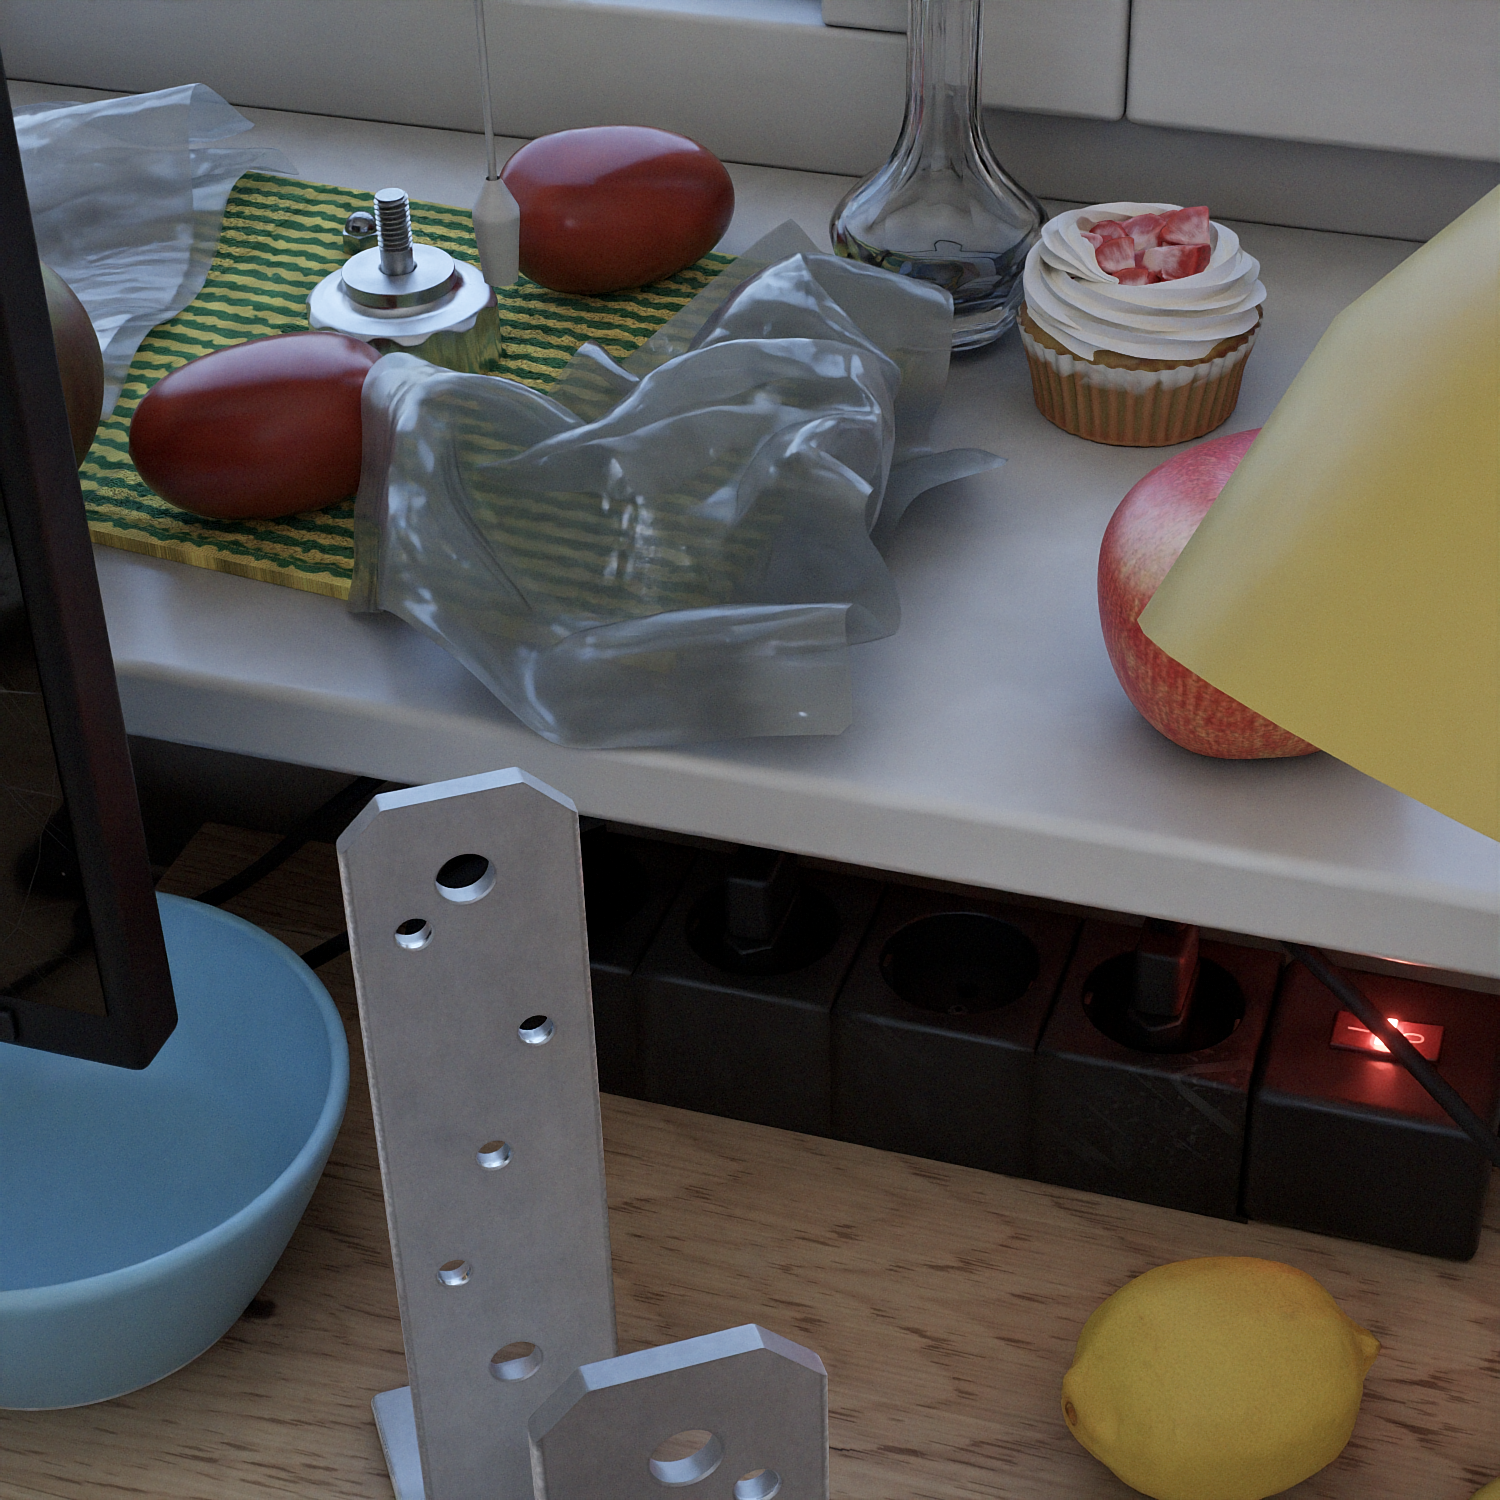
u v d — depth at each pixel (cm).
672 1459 68.2
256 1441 68.9
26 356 53.1
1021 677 71.7
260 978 74.7
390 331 81.4
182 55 99.6
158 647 73.8
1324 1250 72.9
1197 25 85.6
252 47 98.5
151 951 61.7
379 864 54.9
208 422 74.5
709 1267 73.0
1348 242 89.8
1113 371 78.4
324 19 97.1
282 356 75.4
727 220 86.7
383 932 55.8
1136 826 66.9
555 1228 61.5
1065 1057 72.5
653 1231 74.1
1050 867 67.8
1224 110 86.8
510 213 80.6
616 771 70.2
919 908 77.0
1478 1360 69.9
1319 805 67.3
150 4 98.8
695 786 69.7
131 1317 65.7
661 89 94.7
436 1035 57.6
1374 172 88.8
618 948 76.1
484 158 96.2
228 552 76.5
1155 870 66.9
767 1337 43.8
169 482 75.3
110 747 58.5
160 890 85.6
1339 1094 71.0
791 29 92.1
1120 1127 73.2
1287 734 66.5
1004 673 71.9
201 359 76.2
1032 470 79.5
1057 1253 73.1
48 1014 62.2
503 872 55.8
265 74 99.0
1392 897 65.3
